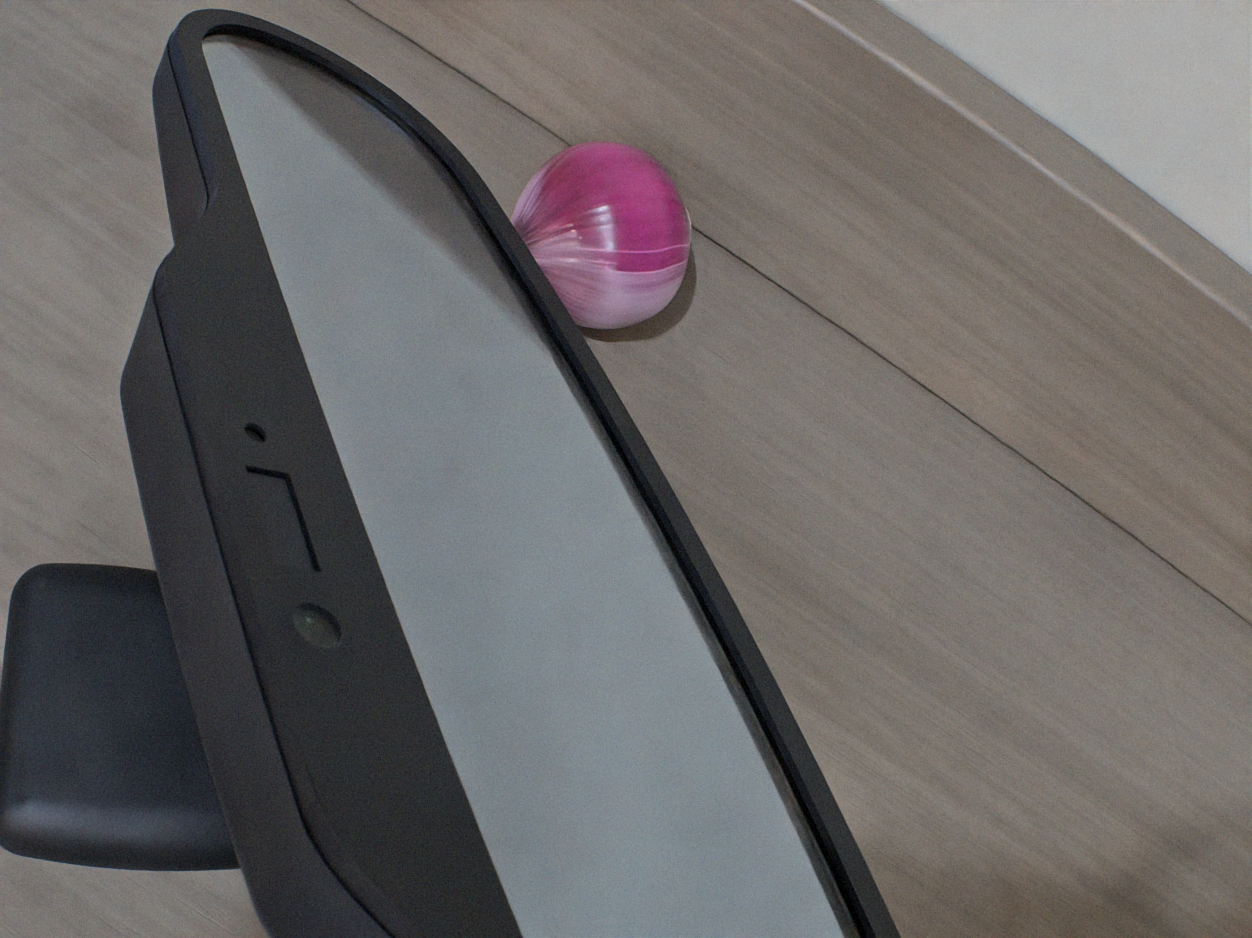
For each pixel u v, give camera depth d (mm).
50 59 320
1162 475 351
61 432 274
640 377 335
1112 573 359
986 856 301
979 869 299
